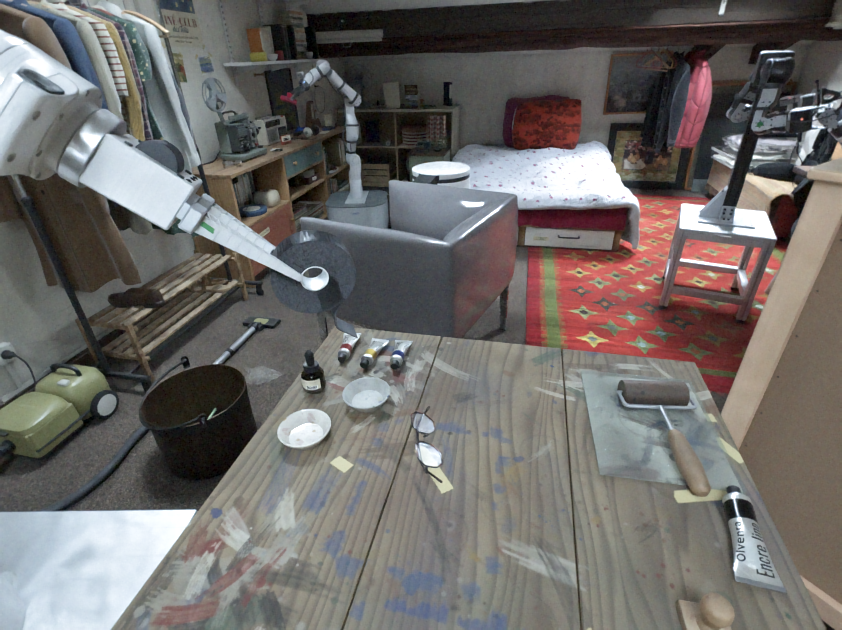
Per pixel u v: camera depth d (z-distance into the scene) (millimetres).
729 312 2445
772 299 864
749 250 2528
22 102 277
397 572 534
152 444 1734
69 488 1566
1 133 278
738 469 648
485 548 557
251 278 2858
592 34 3677
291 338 2358
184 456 1523
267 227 2976
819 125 3311
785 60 1848
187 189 370
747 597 499
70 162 340
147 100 1906
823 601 950
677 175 4514
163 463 1650
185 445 1494
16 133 282
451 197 2096
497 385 827
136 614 502
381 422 753
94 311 2209
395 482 646
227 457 1592
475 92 4662
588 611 491
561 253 3216
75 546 661
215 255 2601
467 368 874
